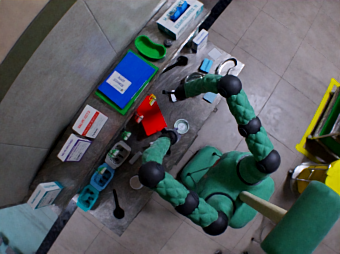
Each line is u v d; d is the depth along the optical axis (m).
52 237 2.490
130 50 1.324
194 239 2.467
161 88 1.797
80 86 1.180
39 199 1.067
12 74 0.708
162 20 1.289
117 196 1.710
